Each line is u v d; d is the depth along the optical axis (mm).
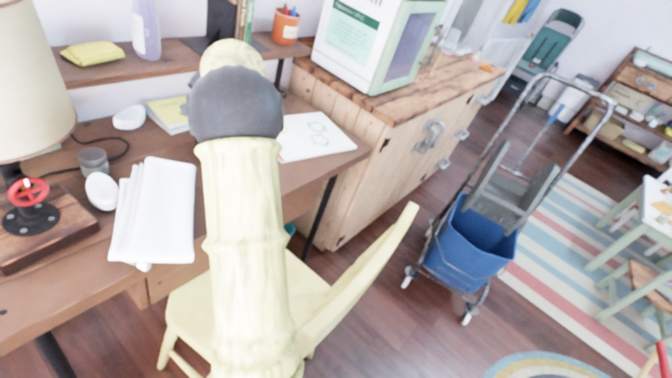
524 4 2982
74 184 718
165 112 939
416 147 1584
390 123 1161
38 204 616
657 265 2439
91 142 810
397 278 1734
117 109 936
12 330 501
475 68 1874
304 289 1022
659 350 1182
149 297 718
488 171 1501
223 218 333
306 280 1047
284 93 1241
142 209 634
